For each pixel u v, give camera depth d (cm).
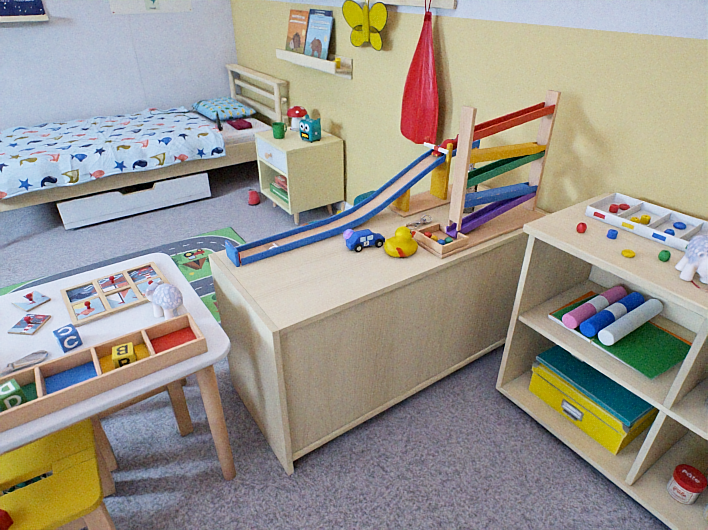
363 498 124.9
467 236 134.4
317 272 124.7
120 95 309.3
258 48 307.1
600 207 128.9
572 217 124.4
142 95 316.6
